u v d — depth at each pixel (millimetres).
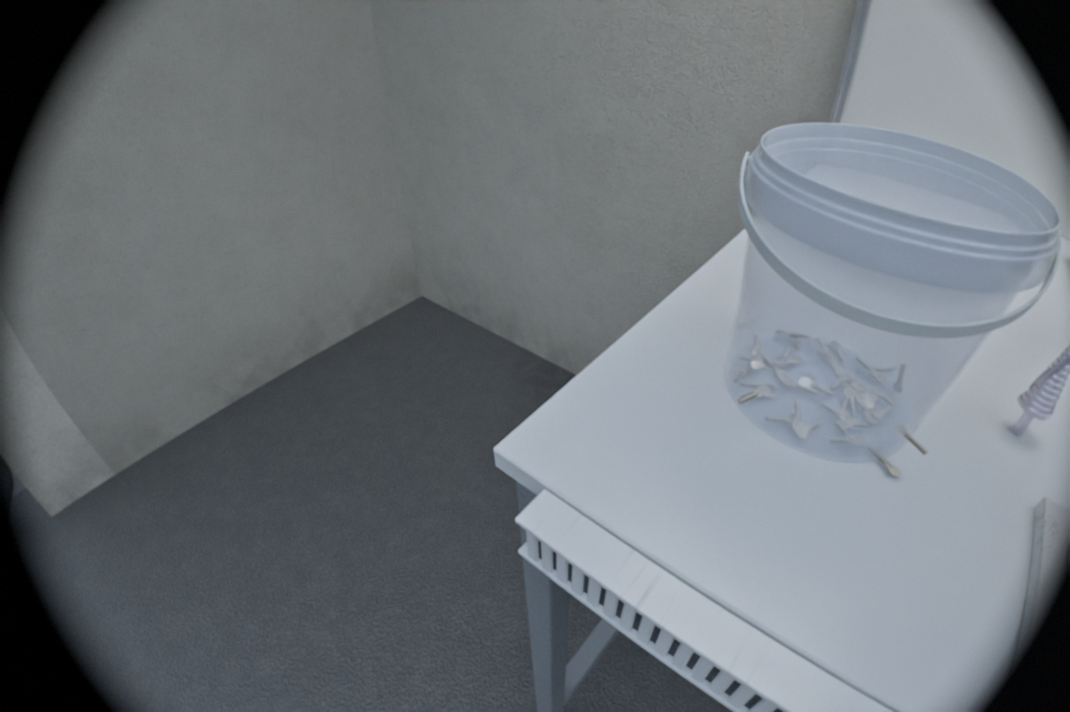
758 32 870
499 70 1300
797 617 253
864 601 257
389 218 1889
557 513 313
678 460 341
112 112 1059
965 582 259
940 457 335
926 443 346
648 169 1175
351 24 1456
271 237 1550
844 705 218
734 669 237
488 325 1963
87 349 1223
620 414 376
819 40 812
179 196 1279
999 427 354
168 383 1452
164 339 1395
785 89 894
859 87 762
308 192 1589
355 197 1736
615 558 288
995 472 321
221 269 1459
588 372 414
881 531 291
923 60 679
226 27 1187
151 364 1388
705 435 358
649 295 1367
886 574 269
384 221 1876
